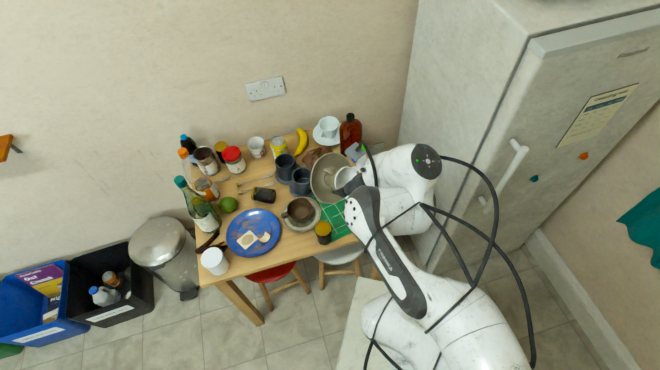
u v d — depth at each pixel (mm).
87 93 1178
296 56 1297
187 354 1773
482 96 994
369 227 606
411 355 714
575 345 1707
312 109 1529
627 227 1294
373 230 599
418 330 720
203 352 1775
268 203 1366
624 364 1550
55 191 1477
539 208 1517
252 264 1227
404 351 731
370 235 605
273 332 1812
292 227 1294
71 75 1116
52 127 1240
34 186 1424
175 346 1798
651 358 1433
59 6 959
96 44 1064
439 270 1837
